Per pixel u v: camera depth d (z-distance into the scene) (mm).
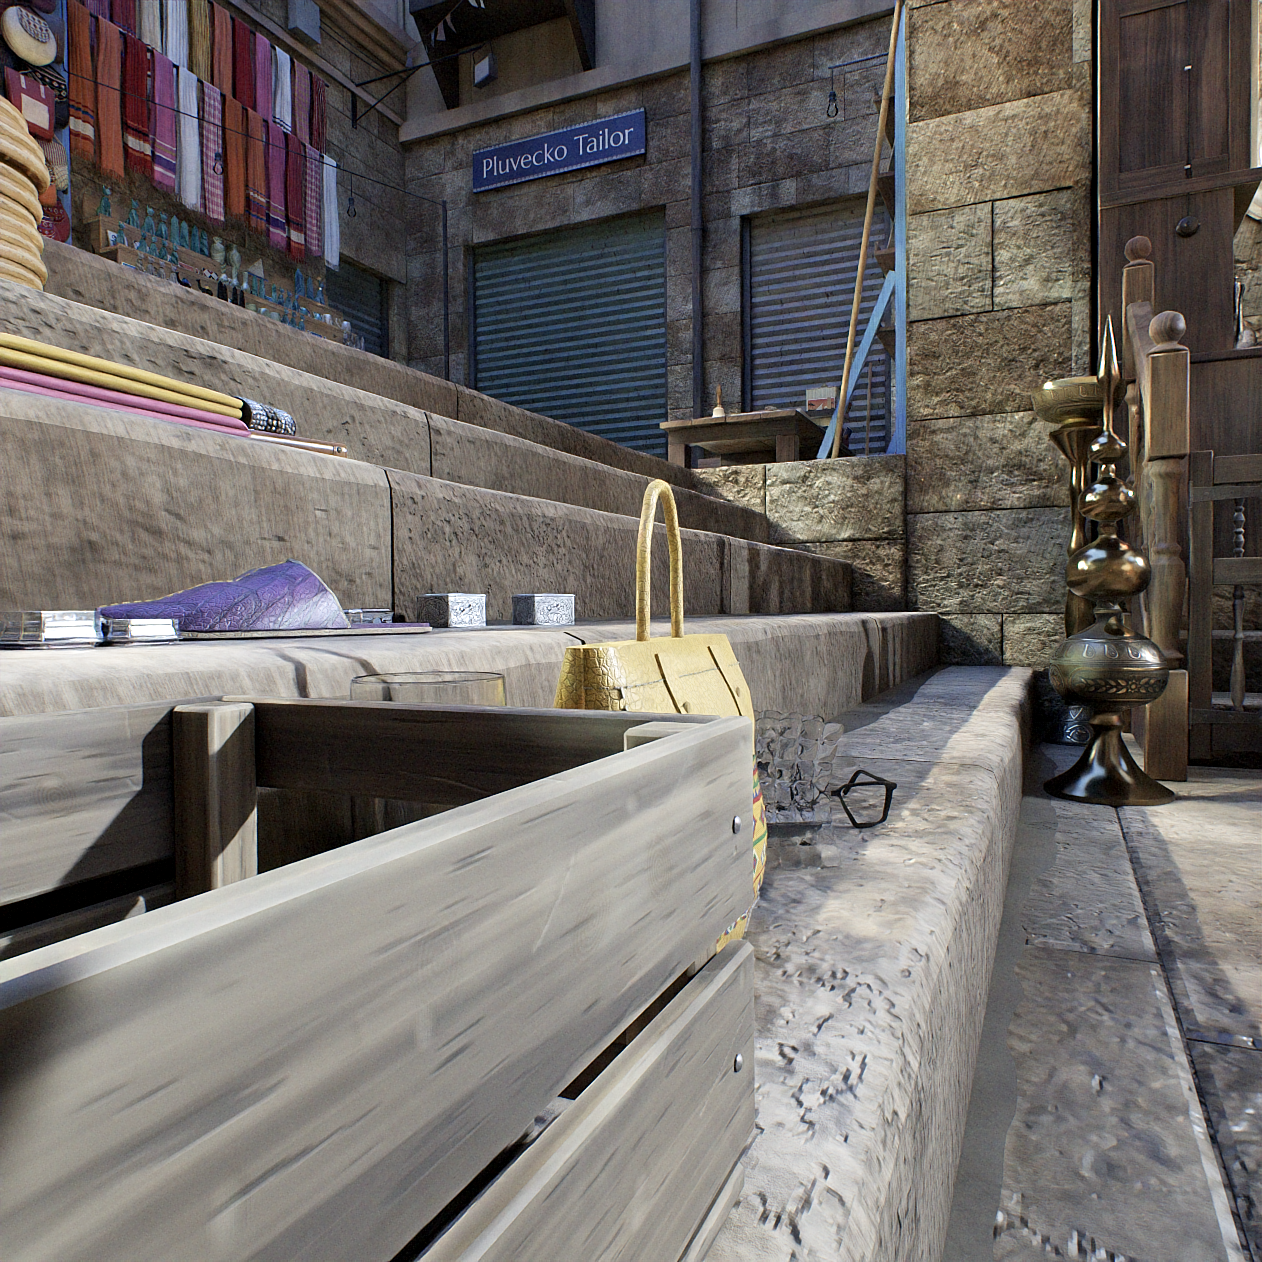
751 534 3321
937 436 3277
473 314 8073
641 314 7450
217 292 5901
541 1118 380
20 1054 95
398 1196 150
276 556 891
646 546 515
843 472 3402
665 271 7307
